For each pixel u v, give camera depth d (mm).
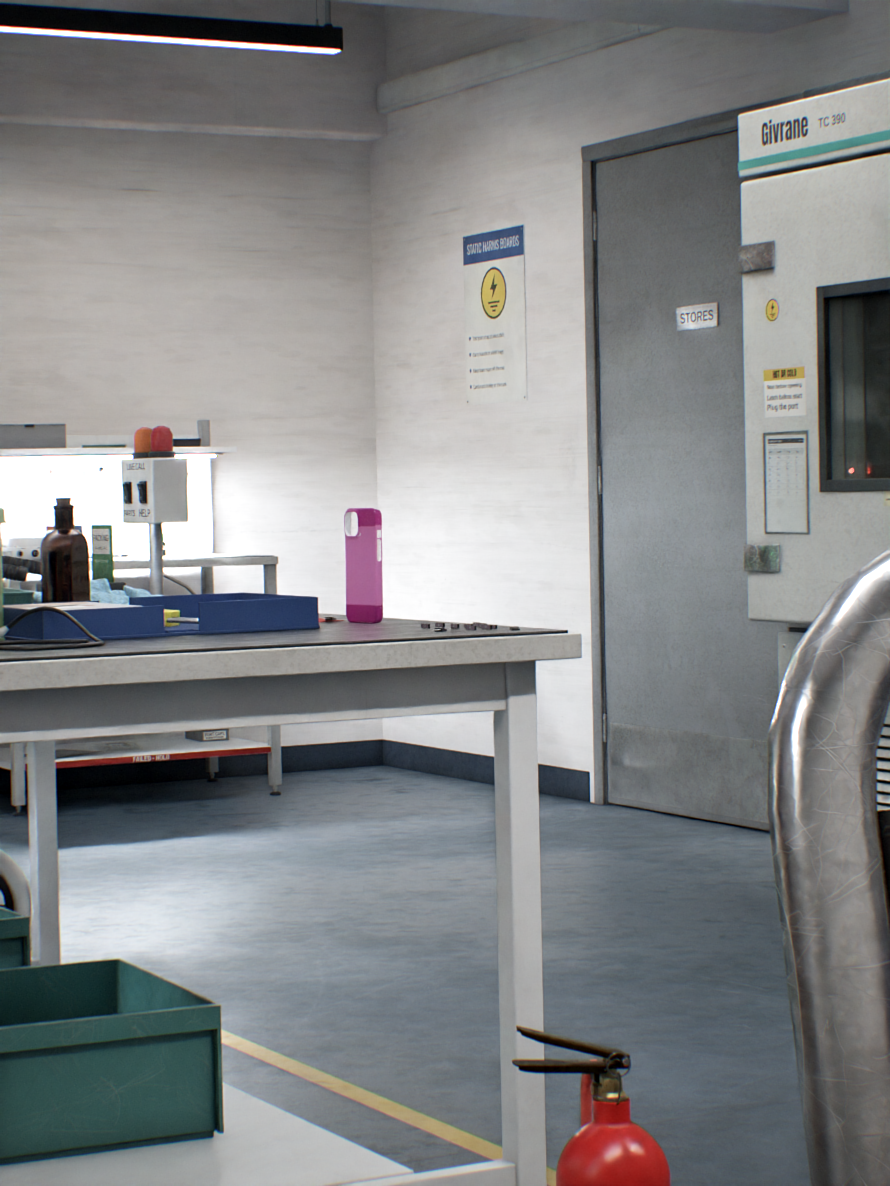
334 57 9548
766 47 7561
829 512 5547
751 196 5756
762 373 5743
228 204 9523
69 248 9238
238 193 9541
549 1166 3944
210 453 9171
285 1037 4929
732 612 7814
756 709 7723
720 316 7816
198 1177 3104
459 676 3093
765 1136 4097
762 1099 4345
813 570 5604
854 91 5422
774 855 671
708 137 7840
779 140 5658
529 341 8804
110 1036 3219
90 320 9280
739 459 7755
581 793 8602
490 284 9015
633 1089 4438
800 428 5627
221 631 3206
